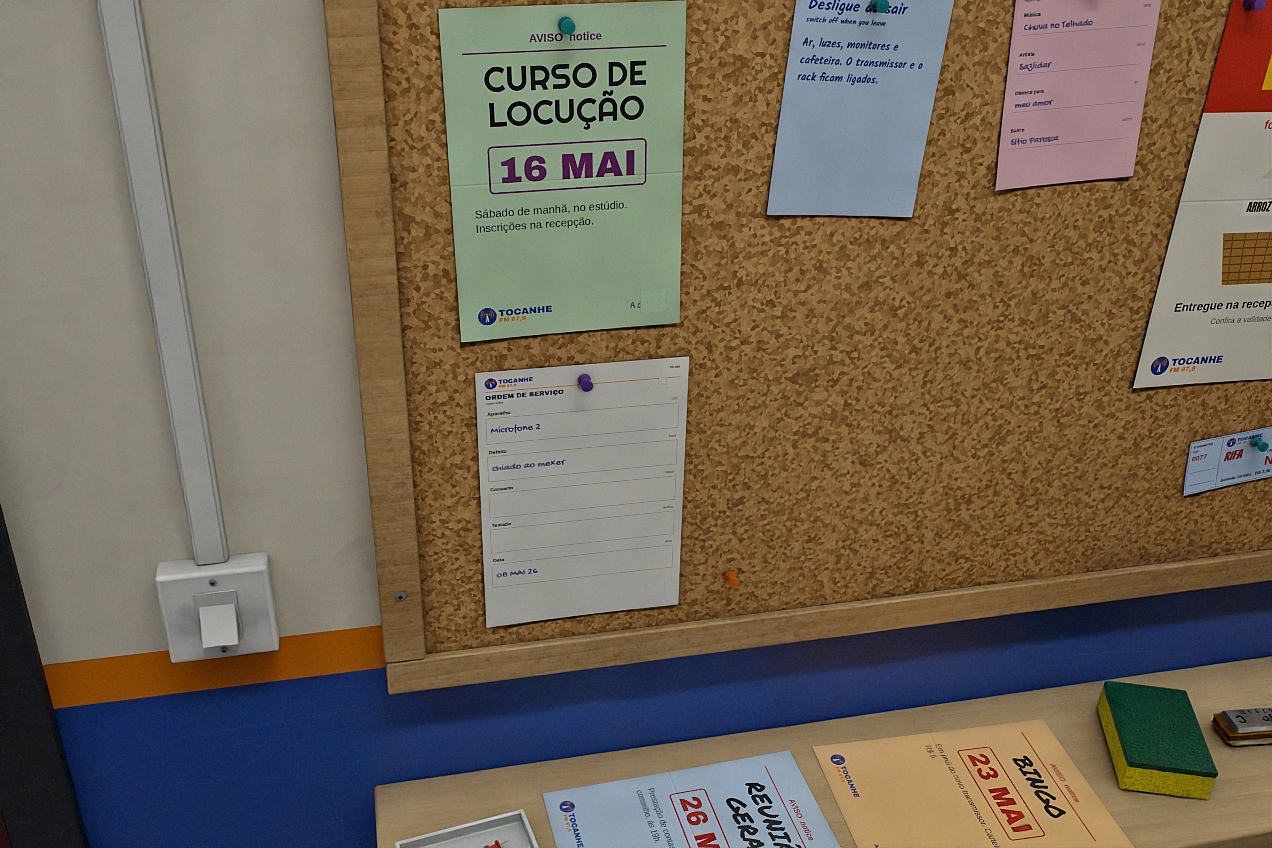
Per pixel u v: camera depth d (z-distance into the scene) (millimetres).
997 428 939
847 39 770
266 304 782
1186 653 1129
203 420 797
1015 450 953
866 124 799
